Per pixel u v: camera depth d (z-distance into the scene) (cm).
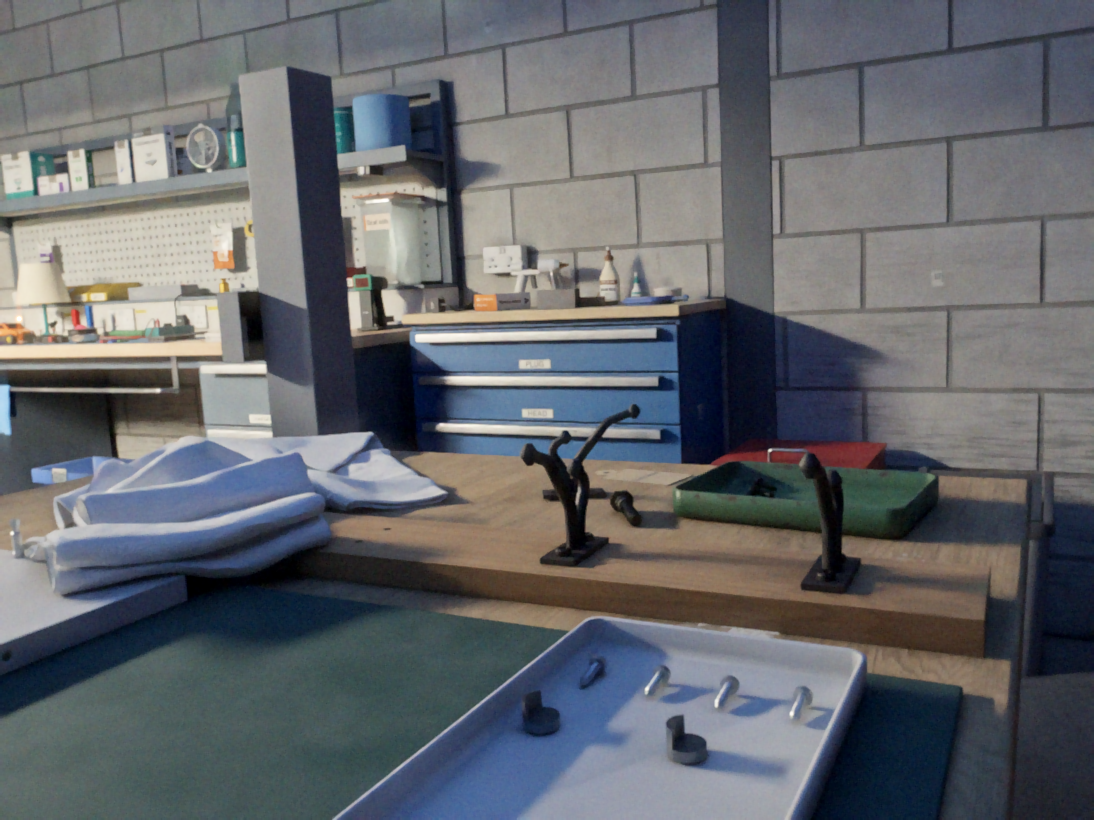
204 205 373.5
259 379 282.3
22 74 419.9
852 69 261.3
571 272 309.3
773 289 279.8
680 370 255.3
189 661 46.7
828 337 274.2
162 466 70.7
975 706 38.6
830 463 240.8
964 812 31.2
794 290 276.8
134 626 52.2
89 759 37.2
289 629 50.4
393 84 331.5
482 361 281.8
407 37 325.7
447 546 59.8
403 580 57.6
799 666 41.0
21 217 433.7
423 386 293.0
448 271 325.4
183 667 46.0
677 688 40.1
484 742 36.1
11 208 394.5
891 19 255.0
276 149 114.3
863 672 38.4
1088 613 252.8
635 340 258.2
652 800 31.7
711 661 42.6
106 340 316.3
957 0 247.2
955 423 261.5
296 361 117.5
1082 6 234.7
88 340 319.9
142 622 52.8
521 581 53.8
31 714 41.6
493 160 316.8
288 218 114.9
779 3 268.1
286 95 112.5
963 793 32.4
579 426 268.9
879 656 44.0
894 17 254.6
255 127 115.3
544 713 37.3
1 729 40.3
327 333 118.6
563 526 70.1
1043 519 225.9
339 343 120.7
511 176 314.5
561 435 78.6
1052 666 239.0
